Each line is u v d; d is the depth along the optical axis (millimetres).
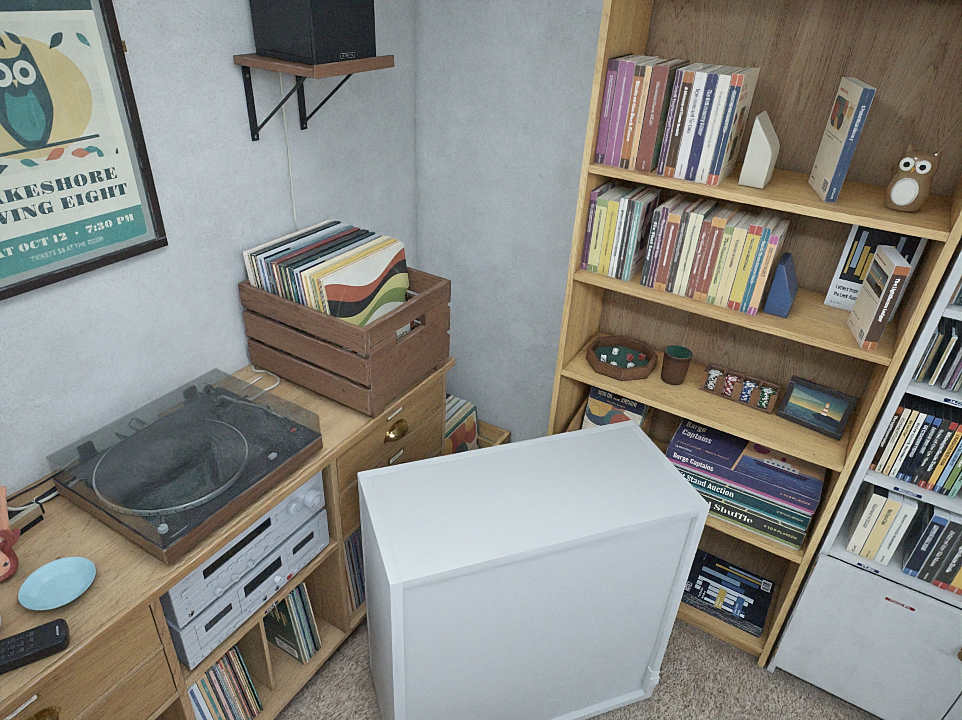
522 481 1574
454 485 1551
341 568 1827
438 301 1777
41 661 1099
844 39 1486
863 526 1684
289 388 1792
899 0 1411
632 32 1594
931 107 1459
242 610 1518
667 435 2185
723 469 1845
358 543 1928
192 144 1520
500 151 2081
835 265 1693
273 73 1650
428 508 1483
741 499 1852
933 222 1353
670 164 1545
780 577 2197
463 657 1546
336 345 1634
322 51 1440
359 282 1686
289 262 1642
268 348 1776
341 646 2029
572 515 1486
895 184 1384
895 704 1822
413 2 2009
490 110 2038
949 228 1325
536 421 2499
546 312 2256
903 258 1417
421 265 2461
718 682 1990
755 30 1564
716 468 1855
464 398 2650
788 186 1533
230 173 1632
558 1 1794
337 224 1897
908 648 1726
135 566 1267
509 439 2551
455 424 2435
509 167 2089
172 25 1397
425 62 2084
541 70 1900
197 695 1513
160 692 1360
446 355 1913
